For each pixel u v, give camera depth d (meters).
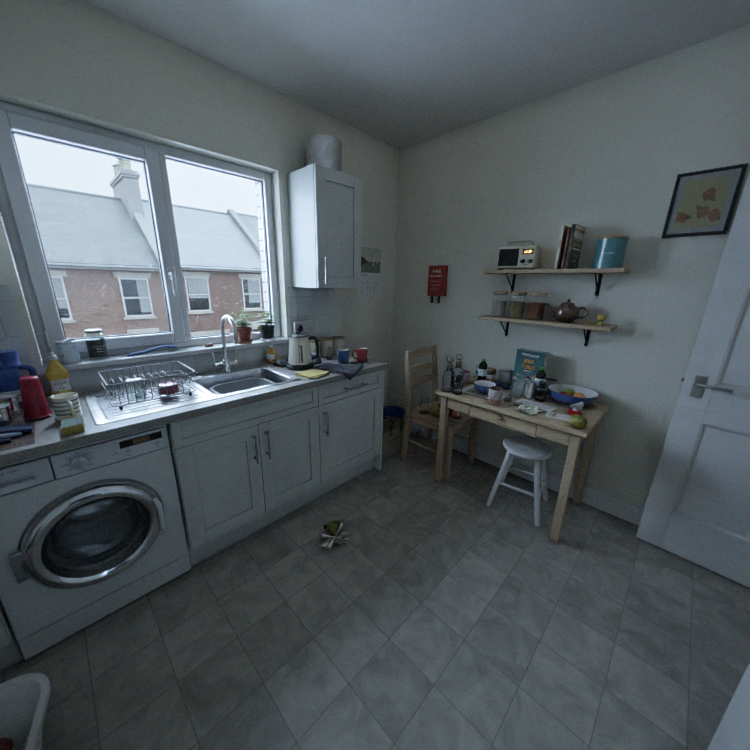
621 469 2.075
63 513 1.208
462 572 1.694
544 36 1.509
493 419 2.035
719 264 1.618
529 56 1.641
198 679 1.223
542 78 1.812
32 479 1.141
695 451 1.691
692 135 1.602
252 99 1.896
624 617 1.482
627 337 1.927
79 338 1.658
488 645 1.355
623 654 1.334
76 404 1.319
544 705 1.167
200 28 1.501
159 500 1.458
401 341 3.177
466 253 2.536
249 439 1.708
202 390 1.678
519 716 1.136
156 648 1.322
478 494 2.325
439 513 2.125
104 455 1.294
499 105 2.090
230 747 1.048
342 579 1.641
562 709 1.157
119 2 1.371
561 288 2.121
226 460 1.649
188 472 1.518
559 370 2.222
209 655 1.300
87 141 1.507
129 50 1.494
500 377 2.426
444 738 1.077
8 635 1.196
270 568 1.696
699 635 1.414
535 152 2.083
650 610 1.517
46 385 1.528
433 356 2.780
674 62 1.600
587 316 2.049
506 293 2.261
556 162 2.014
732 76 1.486
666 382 1.842
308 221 2.060
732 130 1.513
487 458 2.727
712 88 1.532
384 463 2.700
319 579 1.638
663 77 1.635
